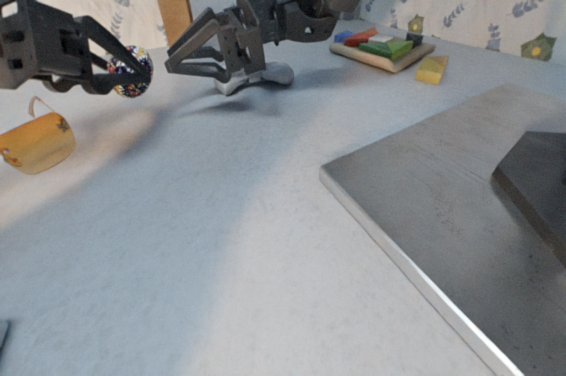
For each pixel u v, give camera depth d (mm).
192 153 260
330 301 146
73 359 126
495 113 287
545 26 452
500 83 391
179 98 365
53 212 200
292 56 514
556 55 450
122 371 122
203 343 130
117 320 139
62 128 245
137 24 545
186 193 215
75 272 161
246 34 229
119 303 146
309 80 410
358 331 134
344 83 399
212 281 156
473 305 129
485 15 524
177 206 204
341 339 131
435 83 393
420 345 128
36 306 146
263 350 128
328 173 210
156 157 255
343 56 511
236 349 128
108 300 147
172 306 145
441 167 214
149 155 258
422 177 205
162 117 321
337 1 258
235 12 328
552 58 455
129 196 213
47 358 126
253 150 262
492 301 130
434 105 337
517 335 119
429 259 149
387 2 717
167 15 478
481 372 120
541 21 455
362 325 136
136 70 253
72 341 132
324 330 134
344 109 330
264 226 188
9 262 167
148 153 261
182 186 222
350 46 517
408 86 388
